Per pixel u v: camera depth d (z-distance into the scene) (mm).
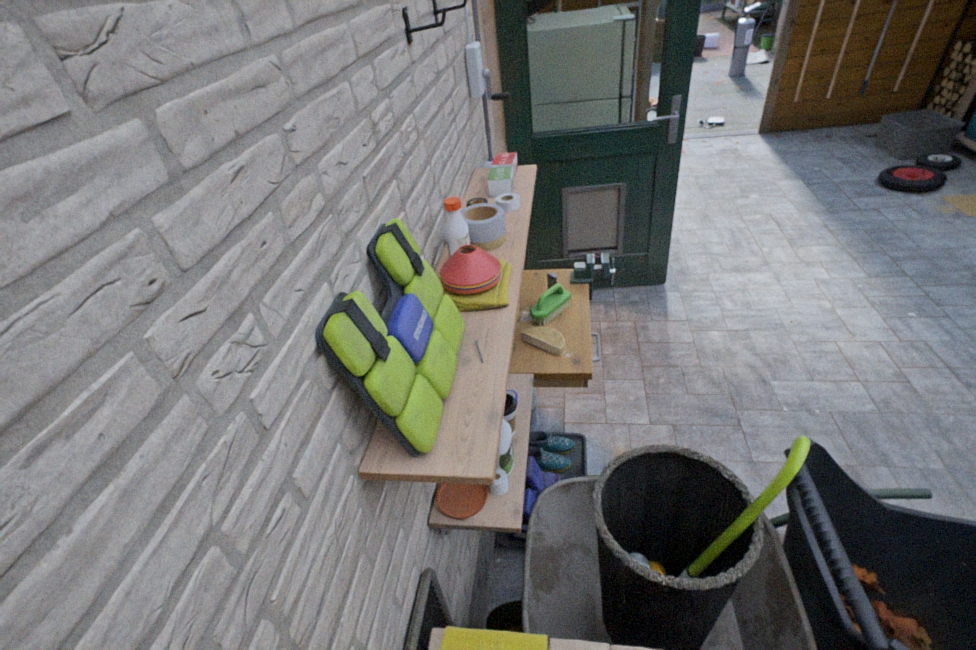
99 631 343
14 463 294
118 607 356
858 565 1526
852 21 4403
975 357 2491
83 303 332
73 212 326
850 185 4013
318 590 625
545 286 1737
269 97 532
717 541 1103
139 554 375
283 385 553
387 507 859
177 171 412
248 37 505
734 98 6065
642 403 2498
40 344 305
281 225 558
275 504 543
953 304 2802
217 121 454
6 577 293
